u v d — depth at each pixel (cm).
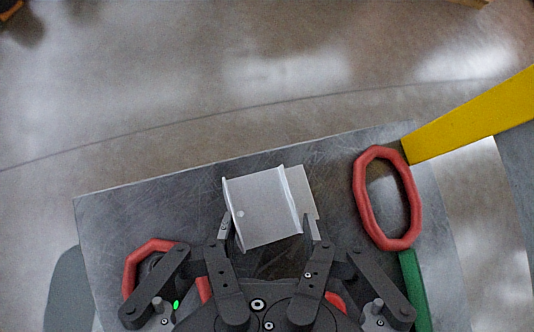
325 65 121.3
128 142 89.8
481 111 19.0
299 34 123.1
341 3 138.8
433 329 23.6
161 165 91.0
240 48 112.4
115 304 18.9
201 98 101.6
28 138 78.3
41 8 92.4
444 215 29.9
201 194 23.7
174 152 93.4
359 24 136.9
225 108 103.0
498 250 121.6
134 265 19.5
